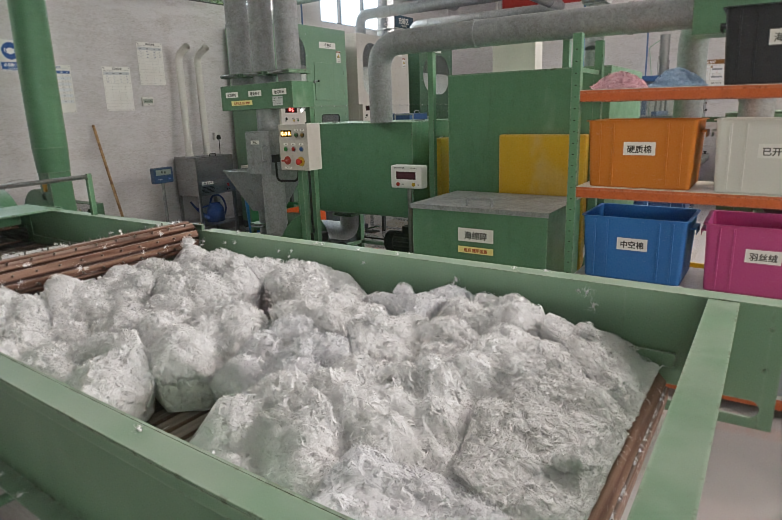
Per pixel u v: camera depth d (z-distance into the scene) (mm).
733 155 2196
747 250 2245
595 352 1257
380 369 1089
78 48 5100
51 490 1120
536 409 1027
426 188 4077
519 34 3207
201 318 1314
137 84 5630
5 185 2404
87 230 2785
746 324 1255
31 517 1882
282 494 665
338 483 776
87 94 5225
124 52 5472
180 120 6097
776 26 2018
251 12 3507
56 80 4042
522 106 3327
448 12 10505
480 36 3331
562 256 2945
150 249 2085
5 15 4564
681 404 837
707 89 2174
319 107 6776
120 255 1988
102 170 5440
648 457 2113
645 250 2470
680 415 807
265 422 933
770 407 1265
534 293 1529
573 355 1214
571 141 2515
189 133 5998
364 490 781
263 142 3652
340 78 7012
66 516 1074
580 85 2440
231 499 658
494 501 847
